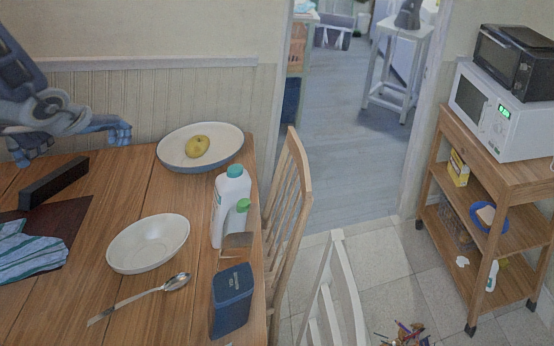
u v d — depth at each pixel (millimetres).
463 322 1964
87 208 1305
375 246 2230
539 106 1778
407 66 3904
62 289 1100
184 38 1546
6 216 1260
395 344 1786
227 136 1634
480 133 1886
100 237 1228
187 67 1580
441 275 2154
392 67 4260
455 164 2190
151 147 1576
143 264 1167
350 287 986
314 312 1147
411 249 2259
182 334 1037
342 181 2631
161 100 1590
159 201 1360
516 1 2224
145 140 1619
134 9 1449
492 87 1871
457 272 2039
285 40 1763
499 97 1785
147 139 1620
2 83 743
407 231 2364
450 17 2060
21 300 1075
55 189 1334
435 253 2268
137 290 1112
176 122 1643
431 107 2216
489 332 1952
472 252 2167
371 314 1907
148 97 1567
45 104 794
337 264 1059
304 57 2910
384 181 2706
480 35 2016
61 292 1094
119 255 1162
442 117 2163
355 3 5271
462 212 1997
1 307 1060
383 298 1982
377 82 4028
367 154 2933
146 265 1106
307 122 3158
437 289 2080
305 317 1167
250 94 1732
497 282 2040
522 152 1798
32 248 1170
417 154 2291
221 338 1038
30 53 1383
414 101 3531
